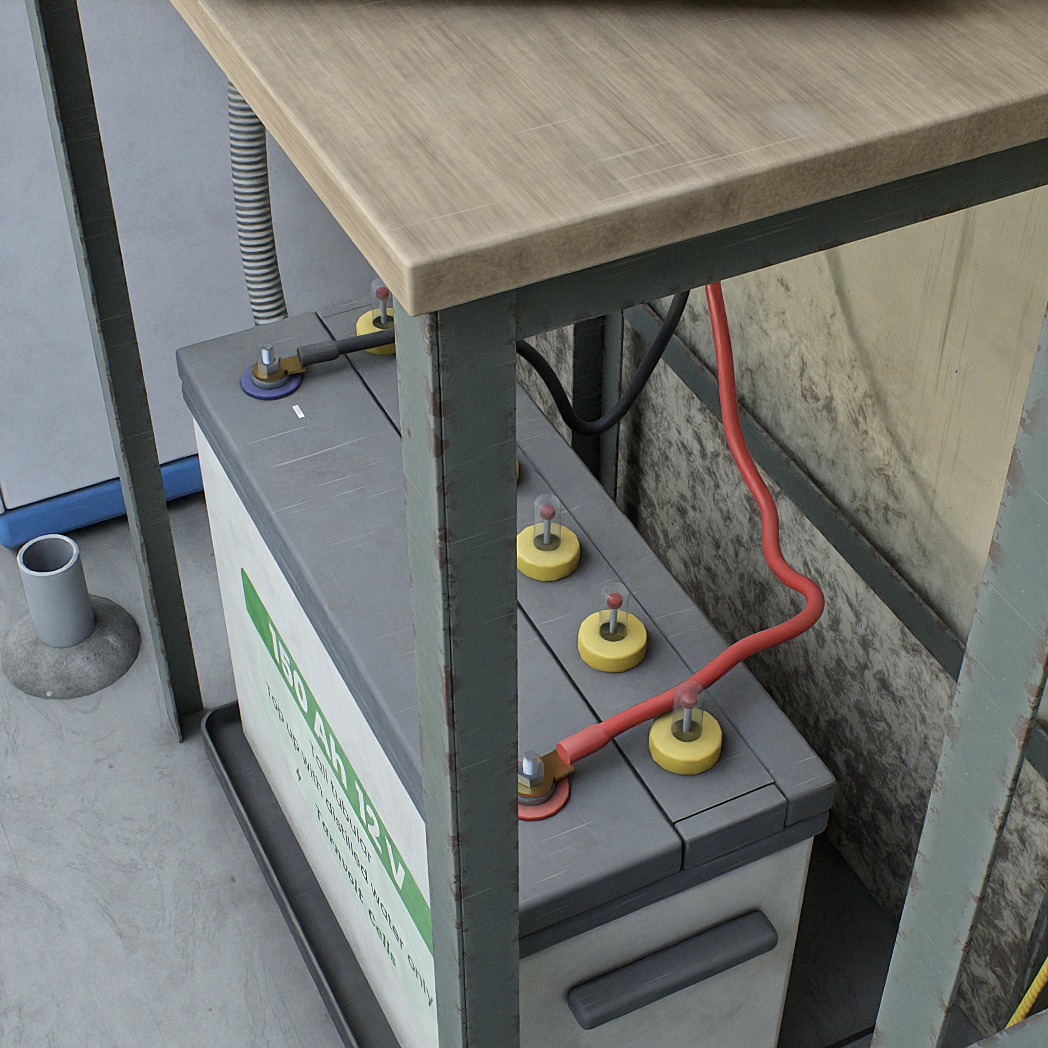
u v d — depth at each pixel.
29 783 1.431
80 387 1.533
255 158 1.375
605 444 1.495
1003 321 0.987
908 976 0.613
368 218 0.541
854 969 1.301
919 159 0.588
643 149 0.567
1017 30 0.627
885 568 1.138
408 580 1.032
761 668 1.409
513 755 0.706
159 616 1.401
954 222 1.001
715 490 1.387
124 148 1.412
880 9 0.639
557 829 0.899
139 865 1.371
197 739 1.465
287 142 0.596
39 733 1.470
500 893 0.762
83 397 1.541
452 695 0.667
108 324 1.215
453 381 0.570
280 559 1.088
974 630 0.509
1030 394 0.452
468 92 0.595
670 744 0.923
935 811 0.561
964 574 1.101
